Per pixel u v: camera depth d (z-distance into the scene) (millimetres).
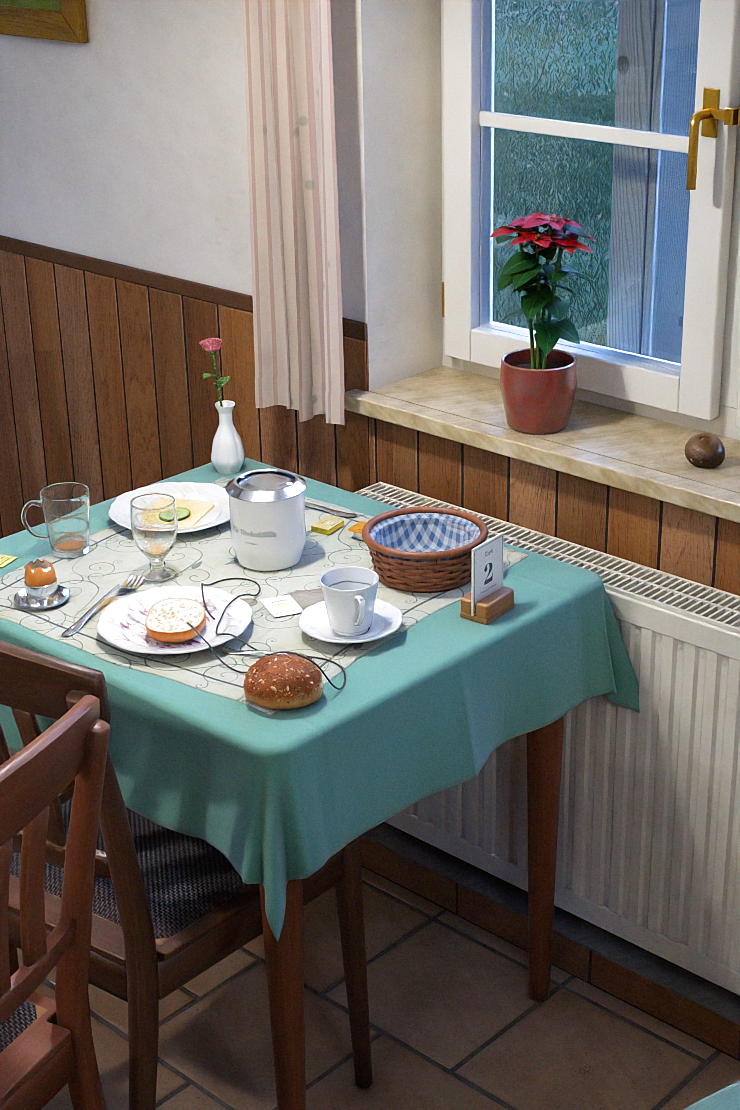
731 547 2516
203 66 2983
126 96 3149
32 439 3703
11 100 3393
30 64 3316
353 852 2423
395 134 2828
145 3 3036
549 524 2749
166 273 3227
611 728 2615
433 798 2952
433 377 3008
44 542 2654
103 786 1998
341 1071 2640
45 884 2312
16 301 3585
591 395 2860
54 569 2558
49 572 2427
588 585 2471
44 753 1766
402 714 2209
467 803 2890
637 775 2602
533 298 2649
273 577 2515
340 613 2297
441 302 3027
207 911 2252
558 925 2845
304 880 2365
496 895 2926
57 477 3682
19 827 1769
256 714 2139
